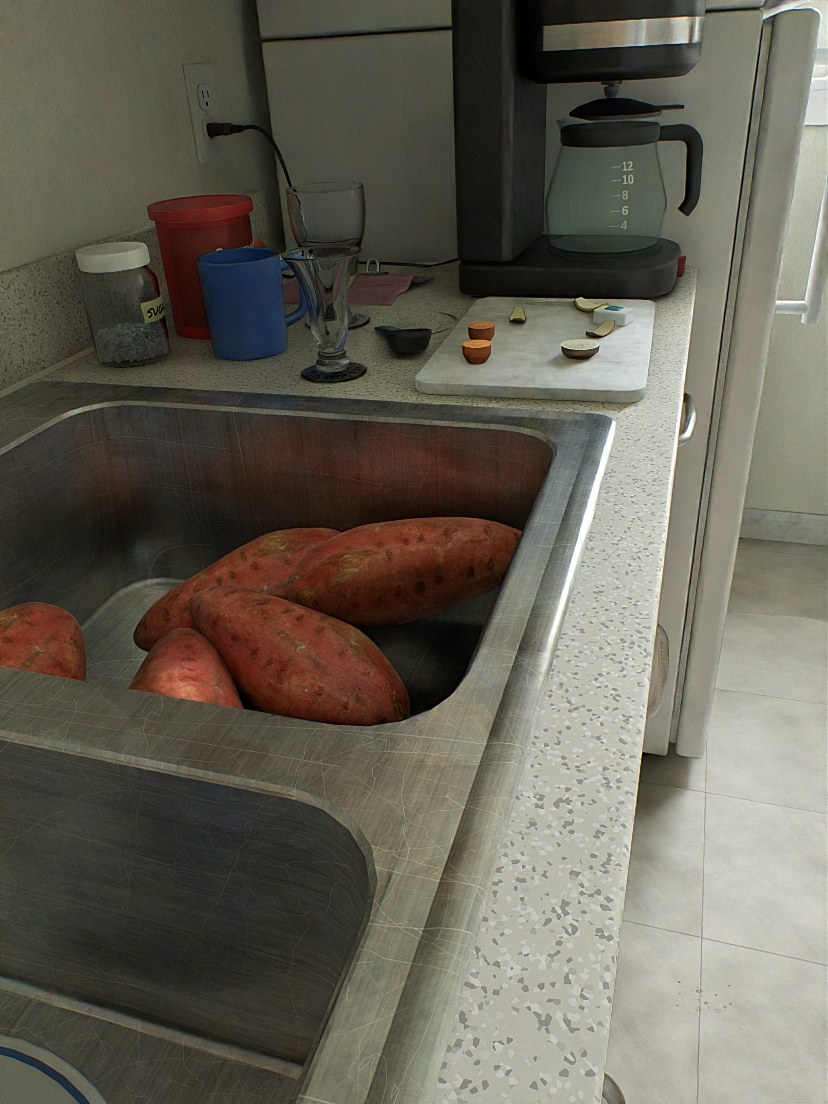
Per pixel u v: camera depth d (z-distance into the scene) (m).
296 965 0.399
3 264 0.826
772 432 2.175
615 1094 0.484
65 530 0.761
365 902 0.336
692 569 1.388
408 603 0.660
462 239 1.002
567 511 0.547
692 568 1.389
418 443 0.706
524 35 0.923
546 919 0.295
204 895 0.397
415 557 0.650
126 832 0.393
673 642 1.452
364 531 0.679
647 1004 1.212
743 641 1.926
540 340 0.841
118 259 0.818
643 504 0.556
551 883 0.308
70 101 0.888
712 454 1.284
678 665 1.477
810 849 1.427
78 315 0.904
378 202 1.234
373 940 0.289
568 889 0.305
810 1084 1.109
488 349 0.779
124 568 0.832
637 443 0.641
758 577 2.150
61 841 0.412
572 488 0.576
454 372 0.770
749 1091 1.105
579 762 0.359
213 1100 0.422
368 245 1.270
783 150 1.057
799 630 1.951
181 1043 0.448
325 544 0.685
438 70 1.127
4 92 0.805
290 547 0.719
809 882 1.372
